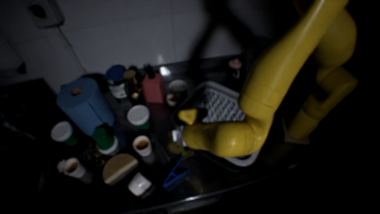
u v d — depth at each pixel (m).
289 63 0.206
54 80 0.800
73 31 0.645
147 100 0.791
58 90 0.855
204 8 0.716
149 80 0.708
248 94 0.250
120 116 0.753
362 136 0.662
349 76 0.399
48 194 0.527
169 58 0.896
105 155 0.631
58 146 0.652
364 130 0.682
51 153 0.631
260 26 0.852
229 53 0.961
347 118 0.729
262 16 0.805
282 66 0.210
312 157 0.611
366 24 0.987
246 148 0.283
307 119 0.554
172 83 0.828
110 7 0.616
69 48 0.673
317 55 0.323
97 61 0.793
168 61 0.910
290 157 0.616
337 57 0.297
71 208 0.503
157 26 0.736
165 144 0.664
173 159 0.625
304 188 1.322
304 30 0.179
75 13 0.593
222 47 0.916
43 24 0.534
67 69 0.775
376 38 0.860
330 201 1.237
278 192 1.317
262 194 1.315
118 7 0.625
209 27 0.801
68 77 0.813
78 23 0.627
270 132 0.691
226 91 0.752
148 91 0.739
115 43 0.747
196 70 0.951
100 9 0.611
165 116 0.750
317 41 0.191
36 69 0.723
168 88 0.861
